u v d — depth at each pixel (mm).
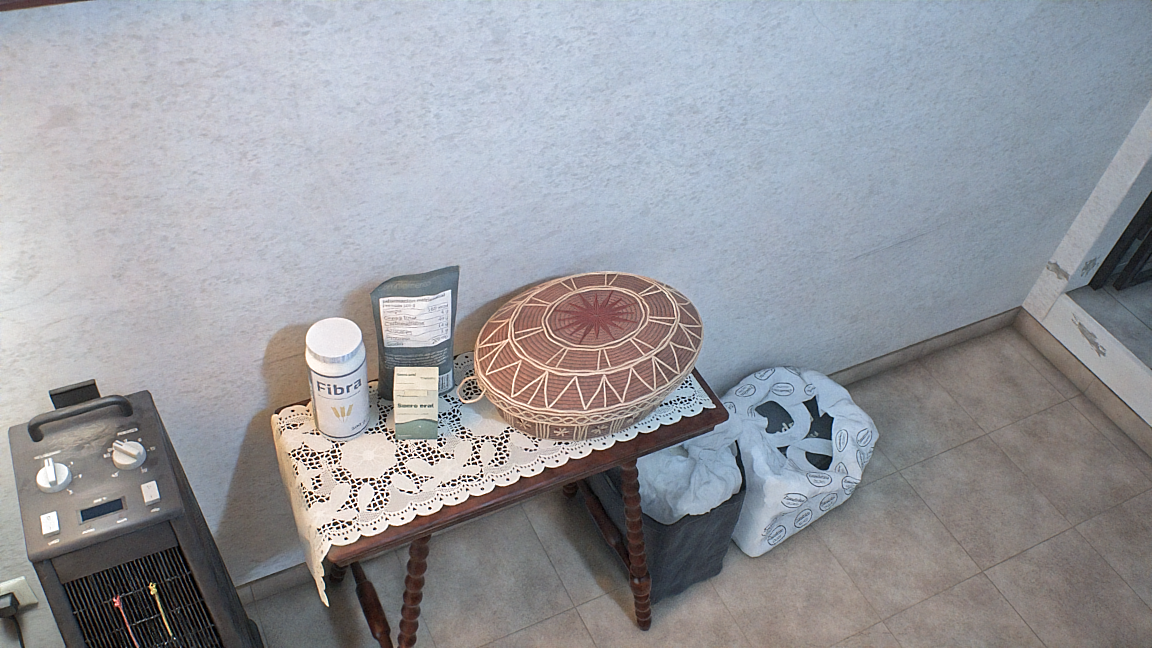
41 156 1161
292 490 1527
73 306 1329
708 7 1478
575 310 1555
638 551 1867
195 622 1579
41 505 1270
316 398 1465
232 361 1537
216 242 1364
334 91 1282
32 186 1182
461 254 1606
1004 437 2559
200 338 1474
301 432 1535
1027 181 2320
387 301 1463
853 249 2170
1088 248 2574
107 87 1139
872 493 2390
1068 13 1919
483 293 1700
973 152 2117
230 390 1580
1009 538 2342
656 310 1580
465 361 1672
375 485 1484
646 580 1940
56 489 1281
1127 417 2593
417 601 1631
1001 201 2330
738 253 1974
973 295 2625
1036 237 2554
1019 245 2541
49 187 1193
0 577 1639
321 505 1446
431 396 1474
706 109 1634
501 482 1511
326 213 1417
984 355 2761
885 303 2422
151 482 1304
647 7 1424
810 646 2095
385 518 1447
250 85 1221
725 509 2000
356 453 1520
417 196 1475
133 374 1463
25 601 1700
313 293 1515
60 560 1253
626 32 1439
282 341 1557
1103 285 2743
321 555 1410
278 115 1269
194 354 1491
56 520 1252
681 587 2127
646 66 1504
